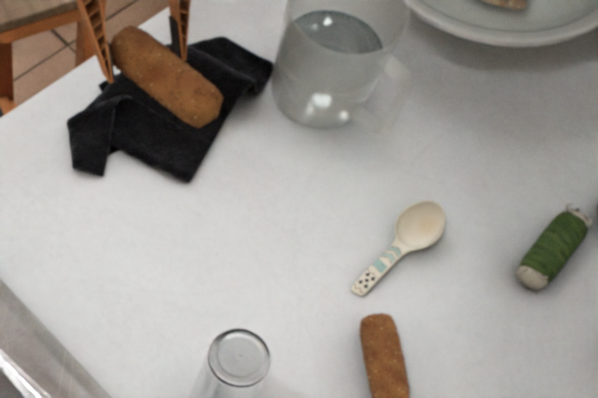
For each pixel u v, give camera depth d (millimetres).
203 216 1130
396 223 1116
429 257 1118
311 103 1135
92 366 1061
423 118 1185
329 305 1094
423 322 1089
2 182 1140
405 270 1112
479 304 1099
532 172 1162
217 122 1170
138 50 842
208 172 1151
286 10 1078
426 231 1122
